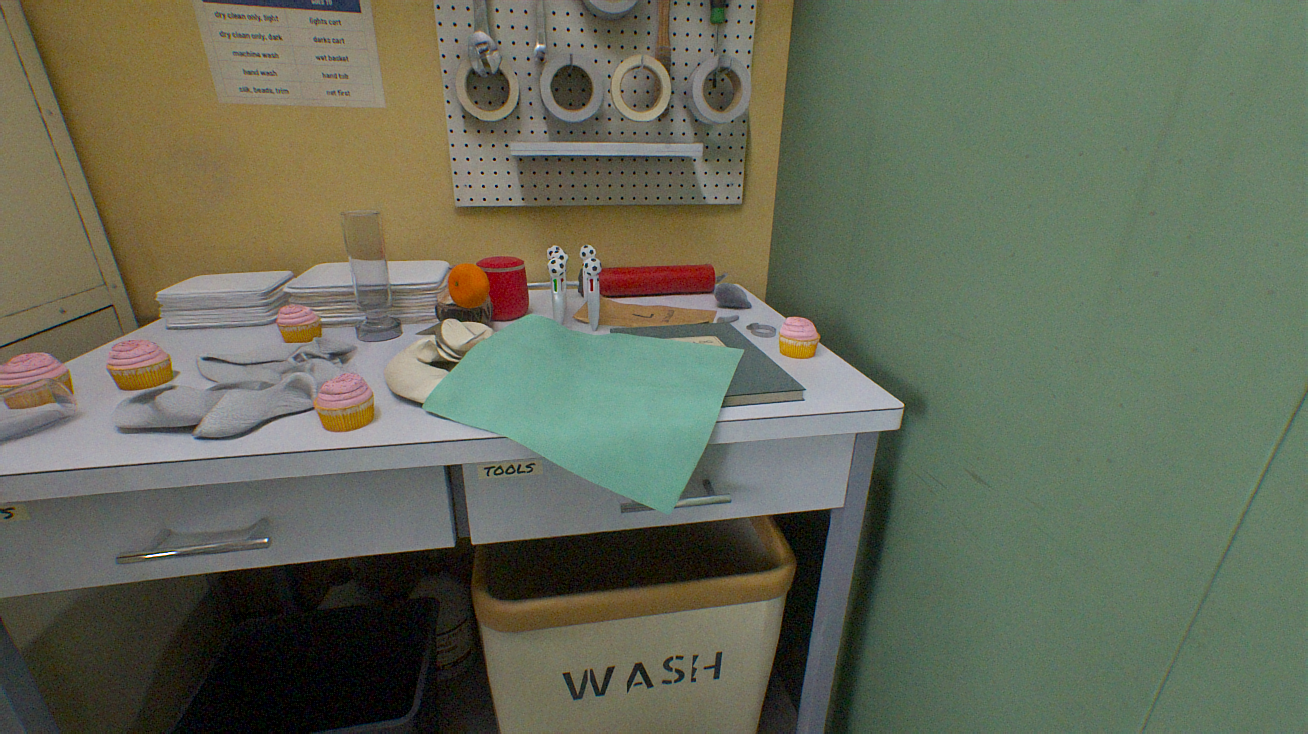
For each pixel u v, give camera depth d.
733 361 0.804
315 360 0.752
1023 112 0.610
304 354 0.787
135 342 0.742
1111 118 0.521
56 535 0.608
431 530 0.683
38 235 0.887
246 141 1.052
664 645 0.880
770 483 0.744
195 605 1.206
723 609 0.865
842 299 0.994
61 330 0.915
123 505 0.608
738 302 1.090
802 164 1.115
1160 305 0.488
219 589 1.288
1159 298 0.488
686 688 0.926
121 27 0.966
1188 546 0.479
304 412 0.681
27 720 0.692
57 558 0.617
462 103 1.036
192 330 0.959
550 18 1.042
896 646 0.890
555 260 0.920
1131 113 0.504
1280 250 0.413
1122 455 0.526
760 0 1.111
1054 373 0.589
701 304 1.141
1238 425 0.441
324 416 0.627
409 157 1.106
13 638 0.820
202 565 0.649
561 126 1.112
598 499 0.708
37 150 0.896
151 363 0.737
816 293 1.087
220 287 0.976
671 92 1.124
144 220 1.072
